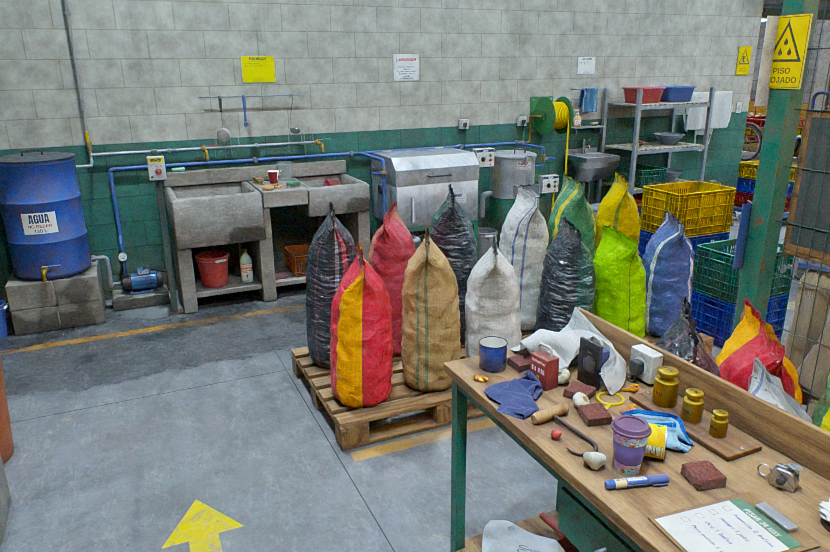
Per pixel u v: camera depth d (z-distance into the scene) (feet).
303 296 16.871
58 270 14.548
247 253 16.415
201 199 15.065
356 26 17.465
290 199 15.916
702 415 5.349
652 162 23.013
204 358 13.307
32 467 9.703
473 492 9.011
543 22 19.713
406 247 11.521
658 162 23.126
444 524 8.386
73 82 15.170
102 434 10.563
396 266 11.501
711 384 5.415
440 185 17.486
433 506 8.733
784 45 7.344
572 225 11.684
